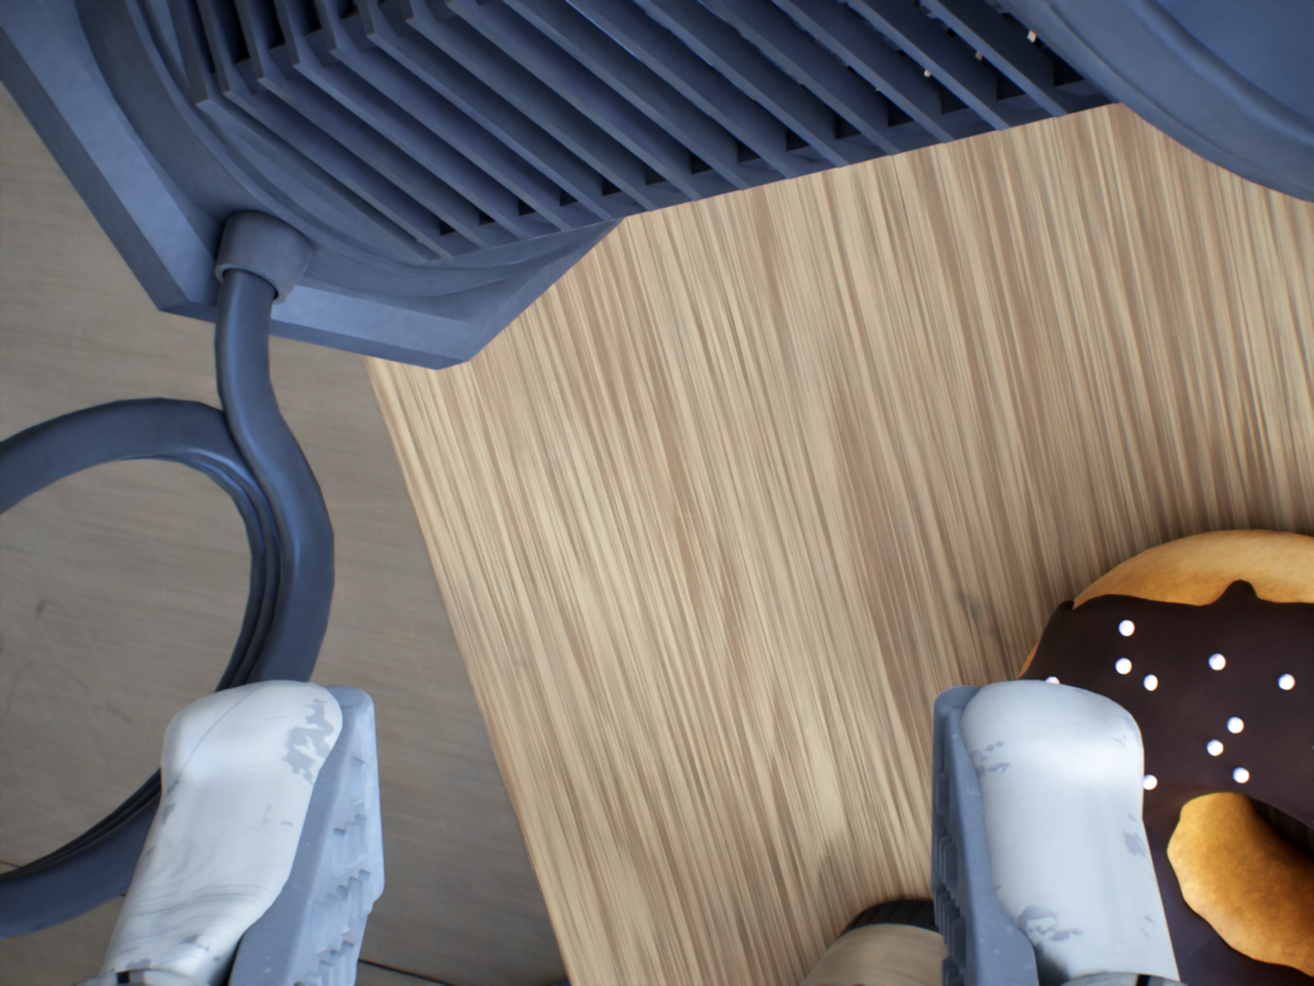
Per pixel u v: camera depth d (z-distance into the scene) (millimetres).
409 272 495
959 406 584
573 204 460
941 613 615
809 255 583
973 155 552
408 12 430
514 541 667
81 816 2424
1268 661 530
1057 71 390
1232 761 536
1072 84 389
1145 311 551
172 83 476
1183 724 538
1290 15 341
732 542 634
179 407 486
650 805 690
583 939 728
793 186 576
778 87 415
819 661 639
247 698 241
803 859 674
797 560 627
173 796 233
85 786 2399
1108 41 341
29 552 2275
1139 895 221
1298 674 528
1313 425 546
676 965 716
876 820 656
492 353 640
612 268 610
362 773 238
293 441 491
